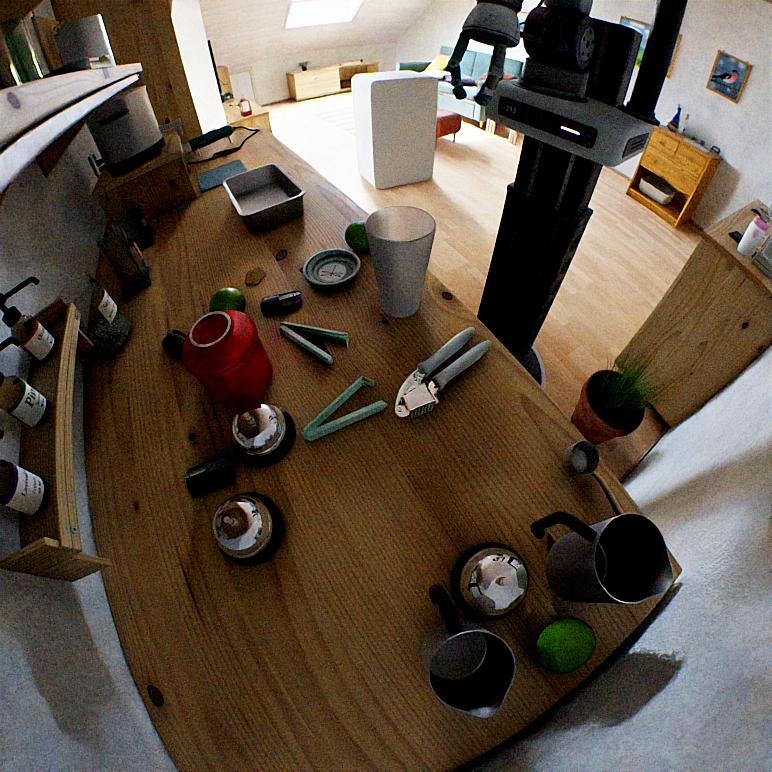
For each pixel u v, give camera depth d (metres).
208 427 0.411
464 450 0.394
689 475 0.600
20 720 0.078
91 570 0.245
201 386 0.445
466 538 0.339
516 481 0.372
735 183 1.879
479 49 3.437
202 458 0.387
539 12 0.326
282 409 0.419
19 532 0.200
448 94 3.491
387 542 0.339
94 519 0.331
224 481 0.360
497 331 1.158
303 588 0.310
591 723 0.183
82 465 0.369
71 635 0.195
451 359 0.465
